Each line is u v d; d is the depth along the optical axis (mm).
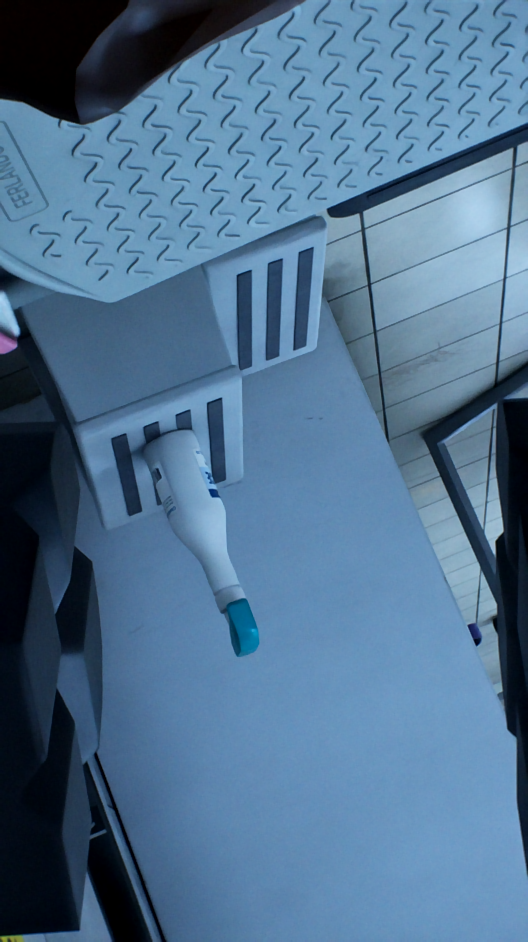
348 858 2360
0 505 83
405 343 2943
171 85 1237
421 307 2813
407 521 2456
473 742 2380
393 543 2451
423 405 3303
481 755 2375
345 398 2504
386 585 2438
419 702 2398
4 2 75
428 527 4226
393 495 2466
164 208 1407
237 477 2294
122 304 1986
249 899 2360
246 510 2480
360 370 2983
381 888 2347
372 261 2559
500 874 2338
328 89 1329
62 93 79
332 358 2519
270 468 2491
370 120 1397
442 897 2338
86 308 1985
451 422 3438
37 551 80
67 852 84
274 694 2418
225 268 2003
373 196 2325
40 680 79
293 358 2525
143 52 82
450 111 1442
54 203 1331
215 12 83
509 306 2970
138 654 2448
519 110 1488
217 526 2011
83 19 77
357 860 2358
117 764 2416
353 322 2759
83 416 1952
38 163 1267
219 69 1238
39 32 77
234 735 2411
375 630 2426
